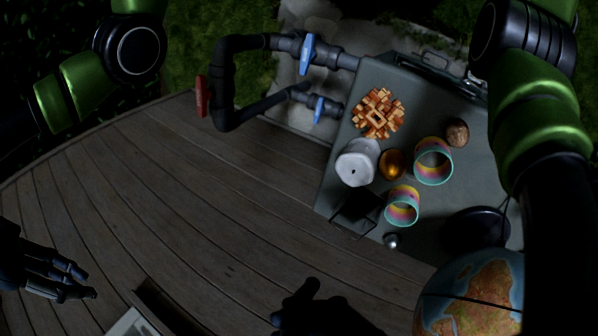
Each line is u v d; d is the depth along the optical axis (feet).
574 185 0.186
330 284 2.132
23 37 1.747
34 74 2.401
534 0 0.316
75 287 0.483
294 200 3.029
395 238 1.510
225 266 2.062
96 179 2.396
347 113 1.307
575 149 0.208
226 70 1.726
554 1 0.268
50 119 0.479
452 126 0.961
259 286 1.975
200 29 4.292
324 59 1.960
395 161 1.128
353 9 2.743
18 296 0.760
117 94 4.949
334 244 2.568
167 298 1.611
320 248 2.491
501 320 0.479
